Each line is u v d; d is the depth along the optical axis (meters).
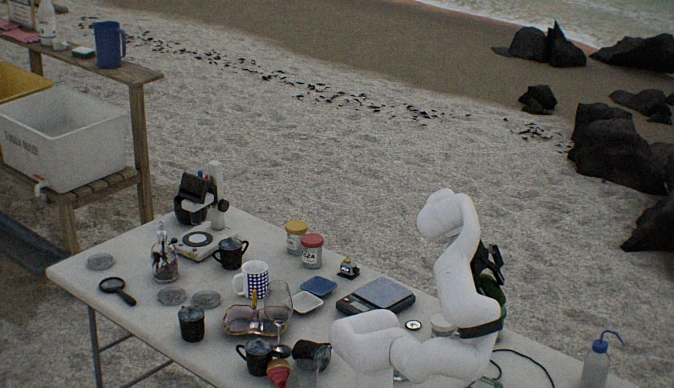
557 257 4.731
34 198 5.268
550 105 6.970
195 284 3.108
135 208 5.171
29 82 4.846
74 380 3.811
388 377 2.435
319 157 5.771
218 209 3.312
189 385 3.808
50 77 7.056
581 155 5.761
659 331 4.140
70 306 4.302
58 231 4.931
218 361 2.738
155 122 6.252
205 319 2.929
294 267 3.210
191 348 2.792
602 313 4.279
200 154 5.802
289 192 5.355
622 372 3.878
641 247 4.791
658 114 7.014
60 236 4.884
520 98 7.128
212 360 2.741
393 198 5.298
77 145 4.180
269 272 3.180
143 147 4.441
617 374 3.866
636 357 3.970
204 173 5.566
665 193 5.523
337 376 2.682
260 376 2.677
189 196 3.208
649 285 4.488
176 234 3.403
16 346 4.007
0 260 4.654
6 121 4.320
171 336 2.844
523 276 4.572
